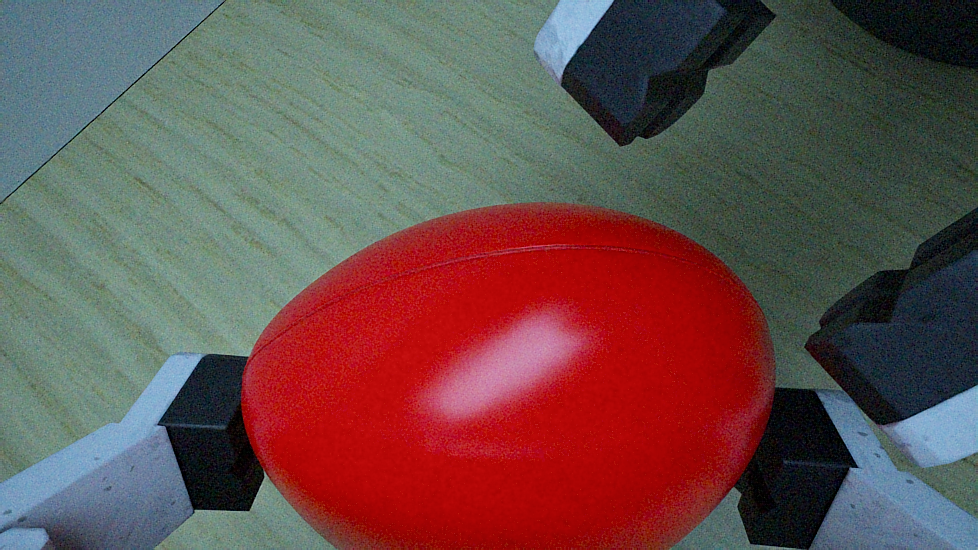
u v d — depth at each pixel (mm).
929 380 56
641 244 74
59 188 421
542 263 70
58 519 76
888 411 59
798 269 353
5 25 361
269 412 77
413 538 74
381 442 70
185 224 402
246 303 380
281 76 434
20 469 360
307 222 394
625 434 68
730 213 368
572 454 67
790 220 363
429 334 68
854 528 83
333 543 84
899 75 387
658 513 74
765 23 69
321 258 385
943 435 56
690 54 60
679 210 372
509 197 386
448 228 78
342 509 75
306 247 388
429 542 74
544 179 388
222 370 94
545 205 80
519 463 67
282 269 385
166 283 390
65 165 427
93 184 420
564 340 67
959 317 53
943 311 53
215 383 92
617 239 73
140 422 85
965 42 365
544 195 384
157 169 419
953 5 347
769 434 88
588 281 69
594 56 65
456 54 425
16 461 362
